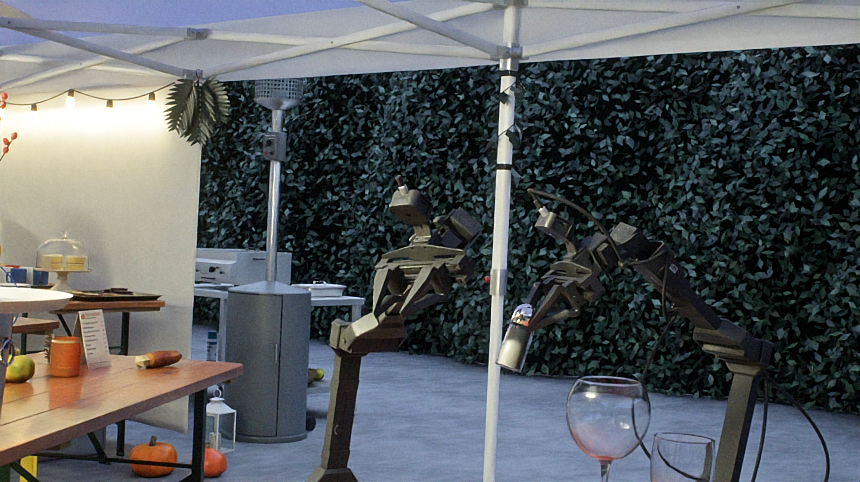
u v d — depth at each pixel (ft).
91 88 21.432
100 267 21.181
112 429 21.494
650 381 30.163
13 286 18.388
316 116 38.413
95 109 21.355
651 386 30.088
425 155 33.973
